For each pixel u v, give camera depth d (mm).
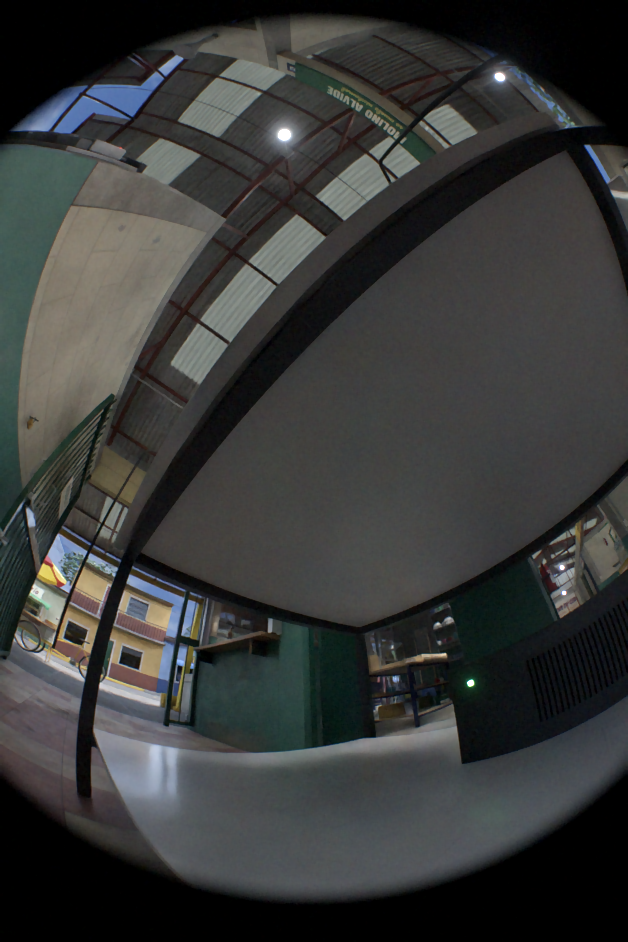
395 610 1013
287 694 1311
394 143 143
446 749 320
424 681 3810
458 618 938
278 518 584
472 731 244
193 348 3045
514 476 537
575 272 240
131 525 558
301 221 2551
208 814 95
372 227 235
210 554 678
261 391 359
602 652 165
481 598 912
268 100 1151
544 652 252
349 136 1596
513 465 514
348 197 2302
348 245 251
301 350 325
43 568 4216
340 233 242
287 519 587
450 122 1081
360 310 327
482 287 294
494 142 119
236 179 2086
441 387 400
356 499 553
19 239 238
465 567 808
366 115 853
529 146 96
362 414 430
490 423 443
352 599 892
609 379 361
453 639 3978
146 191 574
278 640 1682
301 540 639
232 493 532
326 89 646
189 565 722
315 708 1196
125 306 1240
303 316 298
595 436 466
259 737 1180
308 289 309
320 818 113
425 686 2227
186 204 903
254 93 1029
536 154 102
